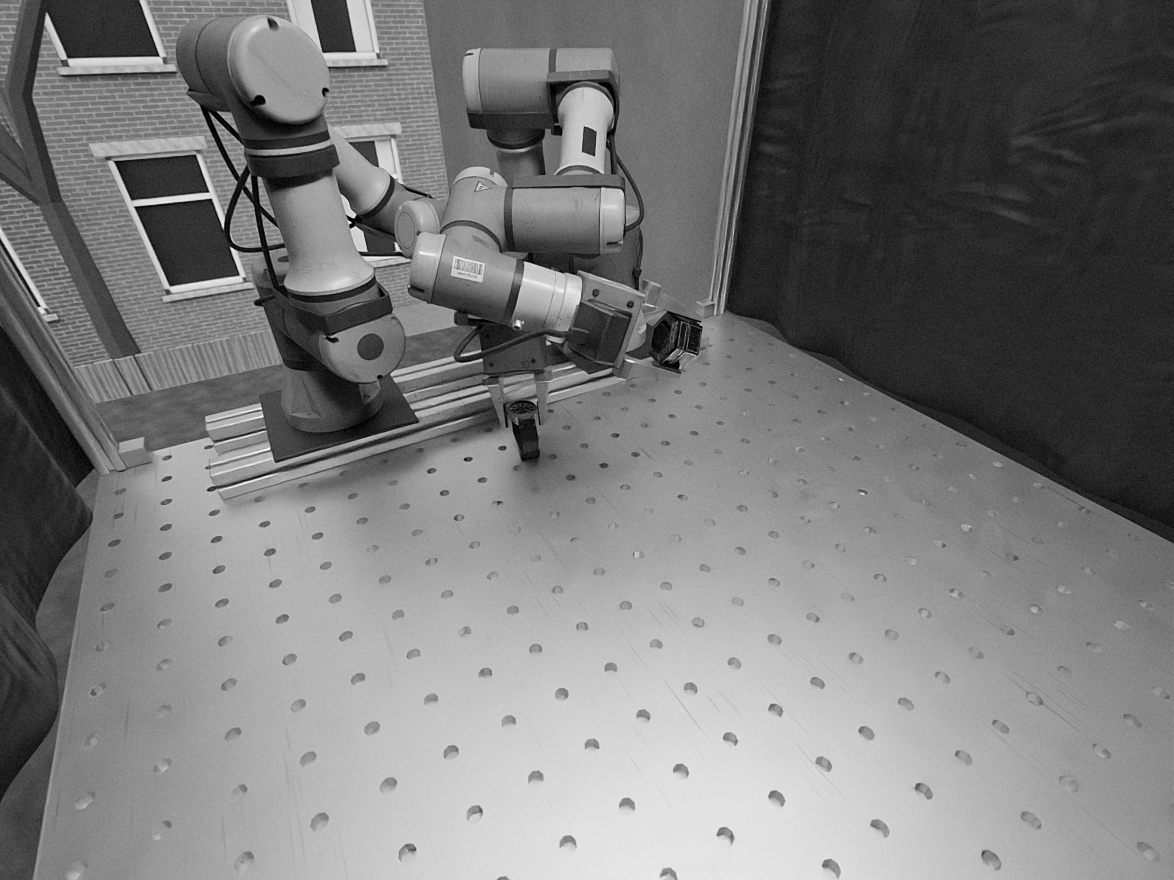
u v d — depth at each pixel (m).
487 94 0.653
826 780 0.449
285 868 0.403
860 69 0.806
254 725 0.486
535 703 0.501
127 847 0.414
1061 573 0.617
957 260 0.779
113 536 0.667
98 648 0.551
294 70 0.469
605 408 0.886
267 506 0.708
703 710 0.495
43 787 1.284
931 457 0.783
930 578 0.612
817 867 0.403
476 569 0.624
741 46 0.918
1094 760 0.460
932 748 0.469
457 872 0.401
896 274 0.852
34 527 0.606
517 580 0.612
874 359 0.926
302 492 0.729
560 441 0.816
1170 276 0.601
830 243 0.932
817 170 0.919
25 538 0.591
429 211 0.620
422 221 0.612
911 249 0.822
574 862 0.405
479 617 0.574
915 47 0.751
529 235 0.566
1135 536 0.665
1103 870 0.401
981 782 0.447
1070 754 0.464
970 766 0.457
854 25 0.797
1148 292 0.622
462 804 0.436
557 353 1.000
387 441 0.790
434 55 2.486
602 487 0.735
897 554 0.640
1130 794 0.440
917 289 0.833
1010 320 0.759
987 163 0.714
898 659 0.534
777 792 0.445
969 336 0.806
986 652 0.540
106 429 0.747
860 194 0.874
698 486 0.736
